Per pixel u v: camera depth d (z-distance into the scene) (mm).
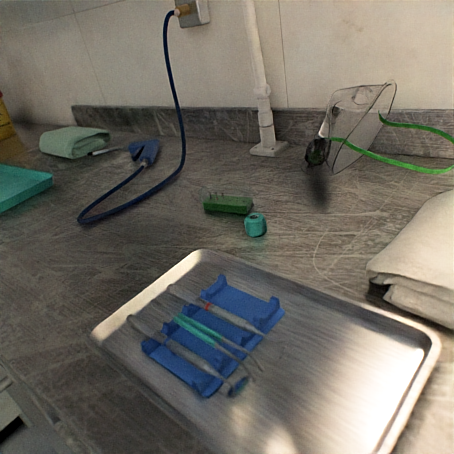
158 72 897
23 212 733
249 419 296
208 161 767
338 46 614
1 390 637
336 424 280
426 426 268
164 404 303
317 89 674
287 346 346
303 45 649
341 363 321
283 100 728
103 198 715
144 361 365
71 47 1056
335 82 648
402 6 534
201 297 411
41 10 1052
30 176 887
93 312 442
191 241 529
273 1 642
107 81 1035
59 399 349
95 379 360
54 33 1071
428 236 372
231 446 281
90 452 400
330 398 297
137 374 353
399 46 561
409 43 551
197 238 532
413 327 319
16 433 1380
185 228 562
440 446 255
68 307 460
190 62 821
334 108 547
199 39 775
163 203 647
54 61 1144
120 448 298
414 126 516
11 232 668
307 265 437
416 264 343
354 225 485
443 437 260
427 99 575
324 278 414
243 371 333
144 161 788
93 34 970
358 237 462
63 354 395
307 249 462
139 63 921
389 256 366
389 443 247
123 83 997
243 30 704
